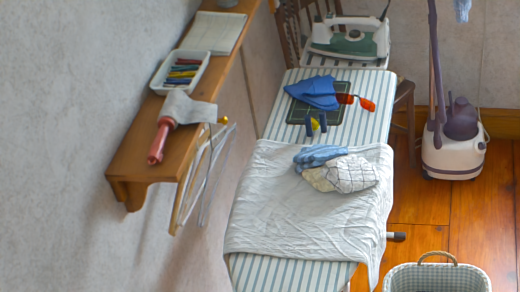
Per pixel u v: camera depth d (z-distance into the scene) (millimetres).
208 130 2071
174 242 2012
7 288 1232
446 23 3156
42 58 1300
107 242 1609
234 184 2540
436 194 3289
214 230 2350
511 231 3133
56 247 1392
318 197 1992
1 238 1208
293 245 1866
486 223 3165
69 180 1429
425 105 3472
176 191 1846
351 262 1833
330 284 1782
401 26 3177
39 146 1312
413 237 3103
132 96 1694
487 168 3415
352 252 1840
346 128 2207
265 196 1993
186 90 1748
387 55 2466
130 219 1723
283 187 2018
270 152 2122
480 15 3119
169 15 1879
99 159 1550
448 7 3100
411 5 3102
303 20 3178
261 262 1829
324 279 1793
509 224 3162
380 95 2327
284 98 2314
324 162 2022
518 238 3104
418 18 3145
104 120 1562
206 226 2271
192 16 2043
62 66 1372
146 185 1636
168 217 1959
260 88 2802
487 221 3173
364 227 1908
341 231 1902
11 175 1228
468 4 2798
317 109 2268
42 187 1330
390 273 2097
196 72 1835
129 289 1735
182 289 2089
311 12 3148
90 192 1519
